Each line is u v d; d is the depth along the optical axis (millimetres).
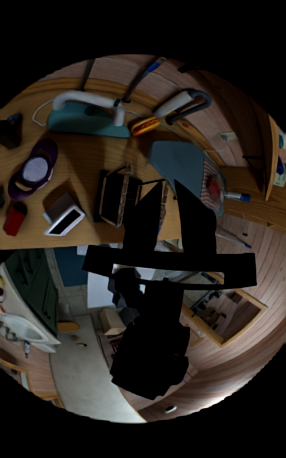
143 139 294
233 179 530
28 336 371
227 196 523
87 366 685
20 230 219
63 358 671
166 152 271
